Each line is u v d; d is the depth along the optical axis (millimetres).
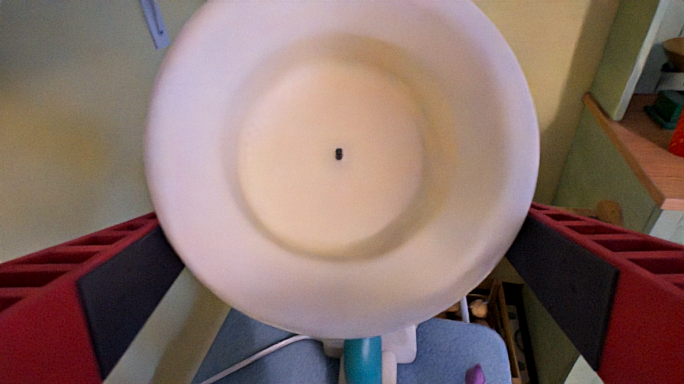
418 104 122
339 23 106
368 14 103
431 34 101
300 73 124
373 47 113
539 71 949
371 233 119
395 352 392
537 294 90
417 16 100
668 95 779
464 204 96
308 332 87
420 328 440
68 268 68
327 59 123
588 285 71
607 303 66
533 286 92
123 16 334
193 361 486
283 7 100
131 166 357
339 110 125
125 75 341
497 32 96
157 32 372
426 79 110
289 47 110
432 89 110
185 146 96
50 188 281
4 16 242
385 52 113
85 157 308
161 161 92
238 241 94
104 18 315
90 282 67
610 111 827
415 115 123
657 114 801
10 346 52
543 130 1035
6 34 244
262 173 121
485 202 92
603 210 806
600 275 67
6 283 68
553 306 83
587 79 936
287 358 420
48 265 69
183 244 89
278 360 419
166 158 92
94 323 68
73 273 65
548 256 85
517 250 100
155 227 93
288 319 87
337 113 125
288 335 443
